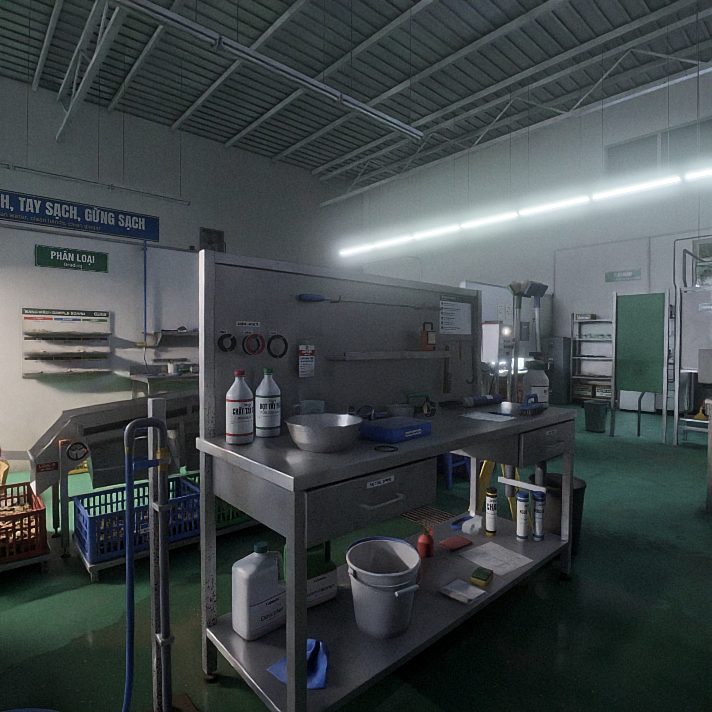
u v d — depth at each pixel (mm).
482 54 7351
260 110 9246
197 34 3344
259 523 2755
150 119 9597
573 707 1417
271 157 11637
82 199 8745
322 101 8885
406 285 2177
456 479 3883
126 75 7970
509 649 1702
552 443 2023
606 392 8290
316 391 1845
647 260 8062
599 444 5239
